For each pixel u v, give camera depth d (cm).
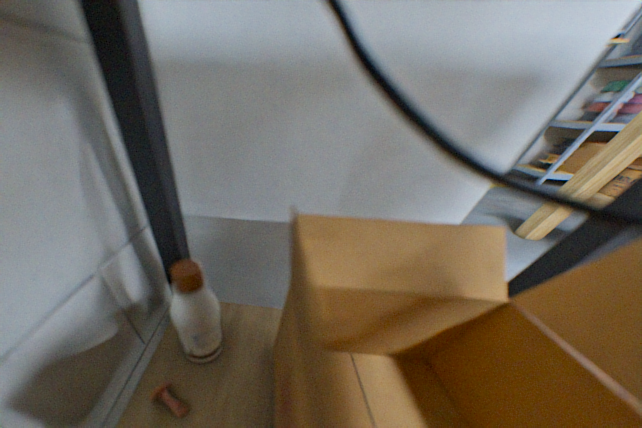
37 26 17.9
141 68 19.3
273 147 34.9
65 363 24.2
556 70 25.6
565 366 20.2
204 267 55.9
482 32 24.4
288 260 50.7
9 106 16.5
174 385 32.1
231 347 37.3
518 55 25.2
